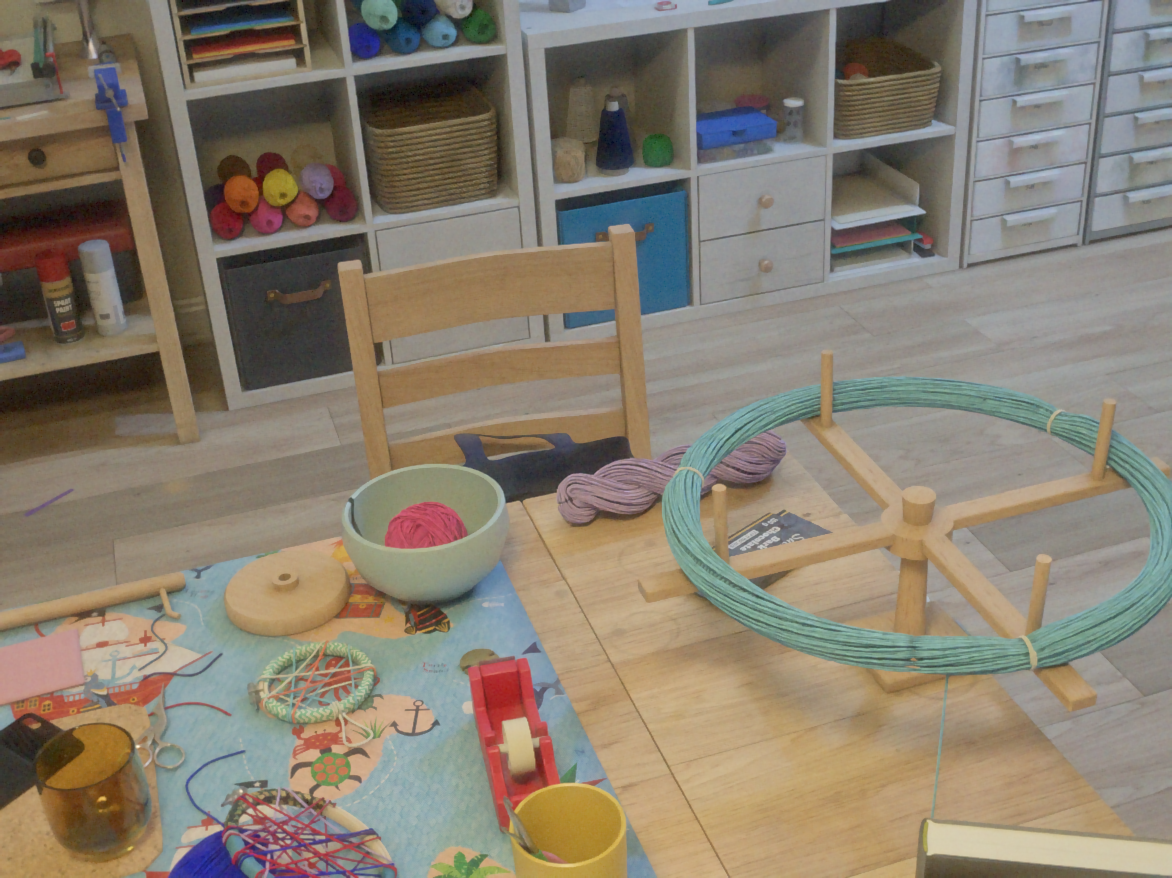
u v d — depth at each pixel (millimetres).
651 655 1319
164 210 3509
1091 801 1133
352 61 3129
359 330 1865
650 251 3517
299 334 3334
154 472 3137
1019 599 2589
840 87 3499
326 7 3170
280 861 1123
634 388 1969
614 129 3385
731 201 3515
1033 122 3672
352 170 3298
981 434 3086
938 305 3635
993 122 3635
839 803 1147
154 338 3135
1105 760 2228
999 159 3692
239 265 3583
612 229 1902
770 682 1278
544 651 1330
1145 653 2440
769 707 1250
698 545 1174
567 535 1493
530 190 3338
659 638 1340
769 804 1150
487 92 3425
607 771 1193
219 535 2910
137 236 2988
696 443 1315
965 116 3606
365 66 3092
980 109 3609
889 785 1161
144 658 1351
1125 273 3742
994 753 1185
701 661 1308
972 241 3784
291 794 1122
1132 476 1251
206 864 1030
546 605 1393
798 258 3648
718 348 3496
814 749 1202
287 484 3064
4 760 1224
